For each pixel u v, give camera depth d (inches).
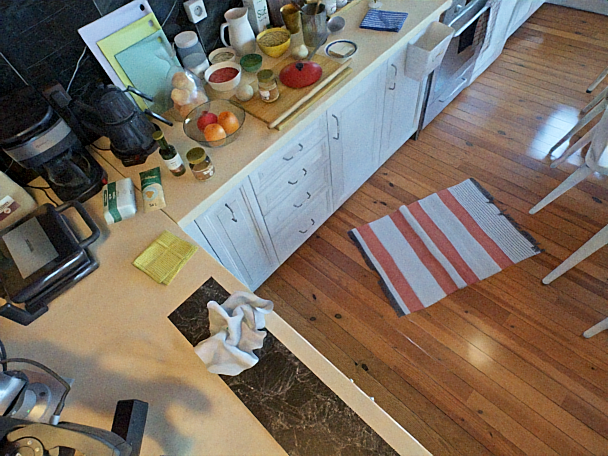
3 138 39.56
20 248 40.99
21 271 39.17
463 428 59.91
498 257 75.64
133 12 51.19
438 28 69.08
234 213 53.12
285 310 74.98
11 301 39.13
